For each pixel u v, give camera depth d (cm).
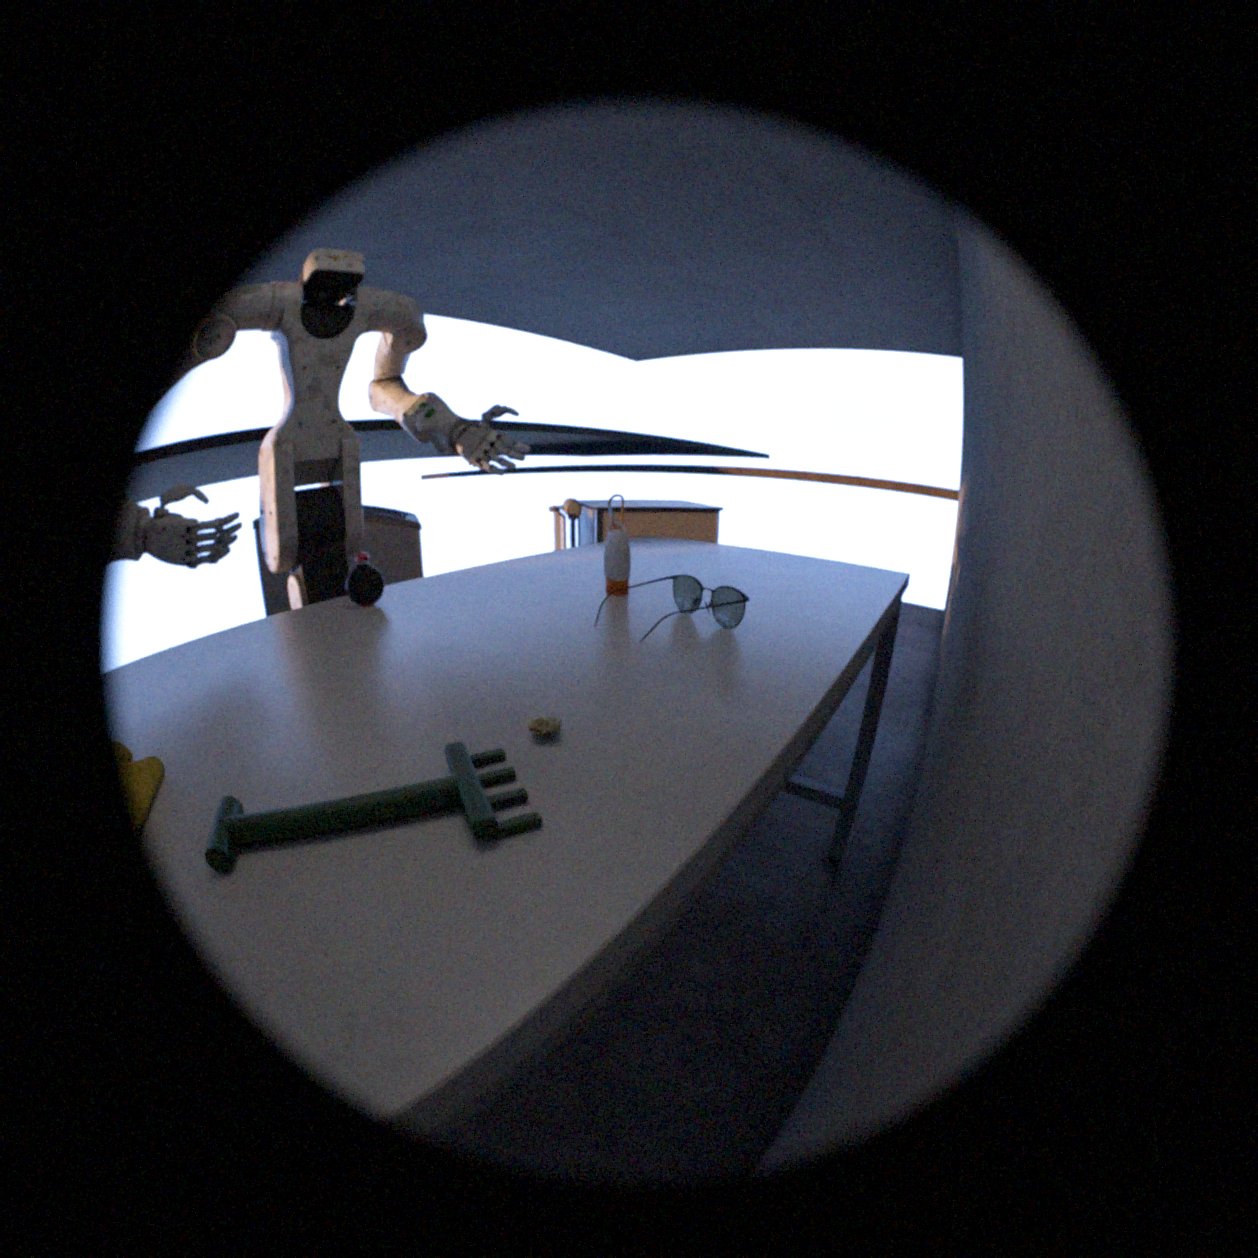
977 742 45.3
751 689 42.1
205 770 25.2
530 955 17.1
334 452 79.6
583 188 150.6
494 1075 13.3
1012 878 18.4
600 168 134.3
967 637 89.0
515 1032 13.9
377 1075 10.6
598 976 18.0
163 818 19.3
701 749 32.9
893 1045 25.4
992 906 19.9
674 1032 78.9
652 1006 85.2
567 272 251.0
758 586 80.3
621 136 110.8
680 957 97.8
